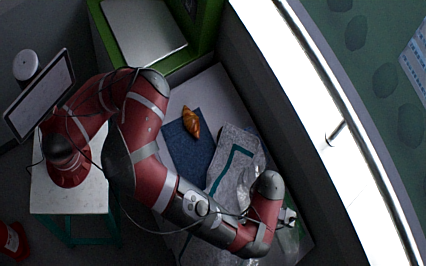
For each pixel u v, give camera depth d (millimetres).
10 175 2222
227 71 1535
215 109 1450
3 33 1574
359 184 984
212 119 1432
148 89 785
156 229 2083
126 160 748
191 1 1368
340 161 1021
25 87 942
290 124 1174
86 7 1769
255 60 1272
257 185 860
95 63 2146
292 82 1143
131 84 815
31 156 2278
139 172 756
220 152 1324
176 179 786
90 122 1110
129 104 786
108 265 1995
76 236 2066
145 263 1999
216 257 1150
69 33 1837
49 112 1082
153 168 770
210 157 1362
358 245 921
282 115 1210
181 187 773
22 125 995
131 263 2000
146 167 763
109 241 1925
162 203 765
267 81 1238
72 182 1390
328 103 1108
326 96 1120
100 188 1390
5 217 2104
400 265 851
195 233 779
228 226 780
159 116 791
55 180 1393
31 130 1048
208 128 1411
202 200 769
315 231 1195
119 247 2022
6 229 1780
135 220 2107
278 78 1150
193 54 1524
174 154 1370
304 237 1218
